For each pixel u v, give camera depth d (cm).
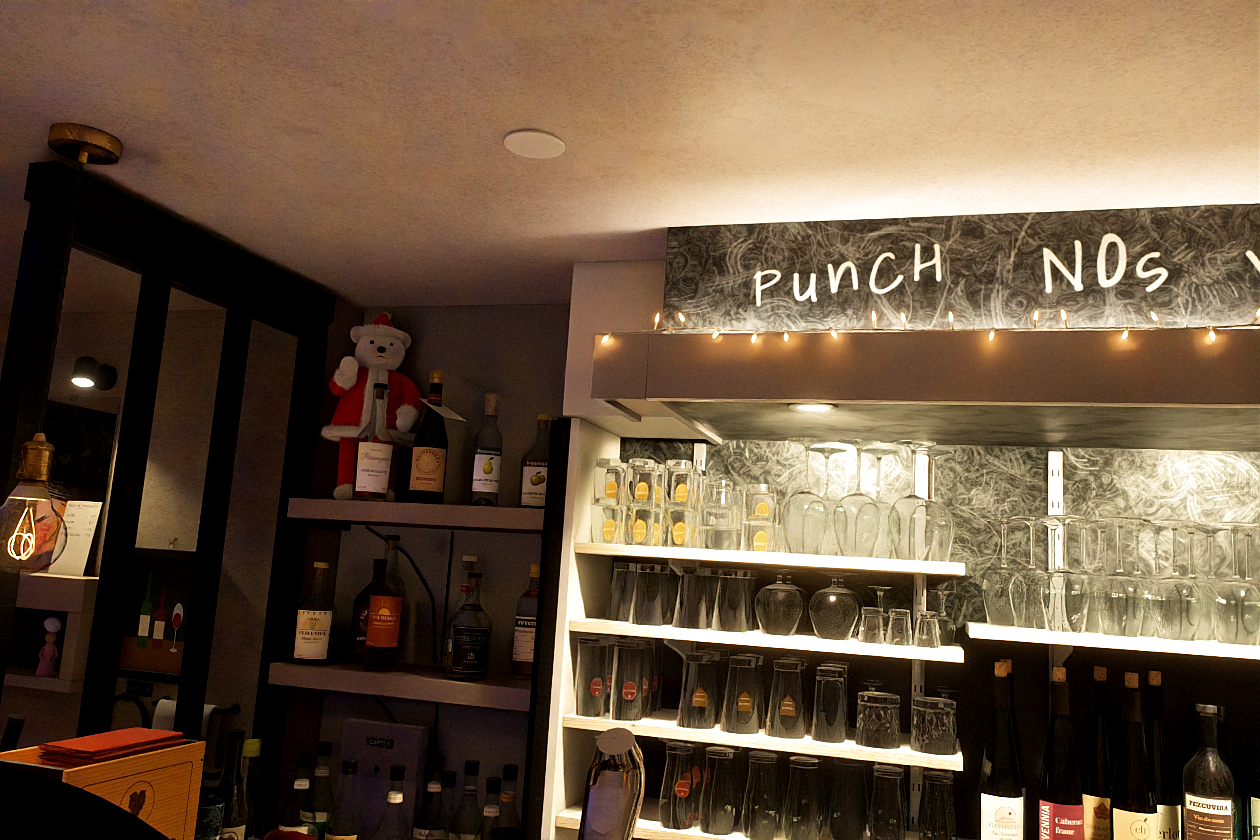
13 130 156.2
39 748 160.8
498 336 242.5
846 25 112.2
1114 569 195.8
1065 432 183.7
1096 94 124.2
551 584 198.1
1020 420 173.9
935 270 166.3
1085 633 174.9
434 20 116.5
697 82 127.4
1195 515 193.4
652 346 170.2
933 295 165.8
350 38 121.8
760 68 122.9
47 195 162.9
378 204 179.2
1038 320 160.4
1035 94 125.1
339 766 224.2
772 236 175.3
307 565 232.5
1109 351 149.6
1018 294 161.9
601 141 146.8
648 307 199.6
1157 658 191.2
